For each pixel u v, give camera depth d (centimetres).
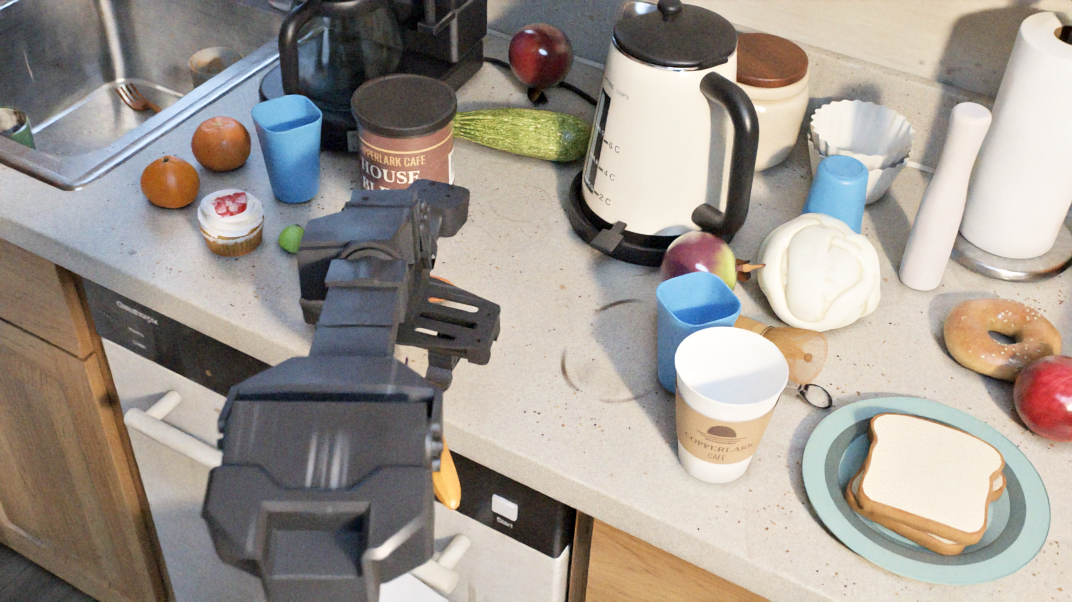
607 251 117.3
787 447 103.9
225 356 123.3
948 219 113.9
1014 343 114.6
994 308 113.5
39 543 184.8
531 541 113.7
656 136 114.0
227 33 165.4
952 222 114.2
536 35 139.0
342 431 53.8
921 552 94.1
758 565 94.7
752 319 111.6
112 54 176.9
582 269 121.2
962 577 92.2
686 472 101.5
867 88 134.0
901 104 133.0
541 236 125.1
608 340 113.5
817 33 135.6
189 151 135.1
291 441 53.4
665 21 113.8
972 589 93.3
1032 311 112.9
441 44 140.7
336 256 73.1
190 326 118.7
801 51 130.4
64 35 169.1
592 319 115.7
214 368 125.8
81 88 174.7
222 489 51.1
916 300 118.9
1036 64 109.7
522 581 119.4
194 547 155.9
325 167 133.4
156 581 170.4
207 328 117.2
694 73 110.3
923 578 92.0
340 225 75.7
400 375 58.5
